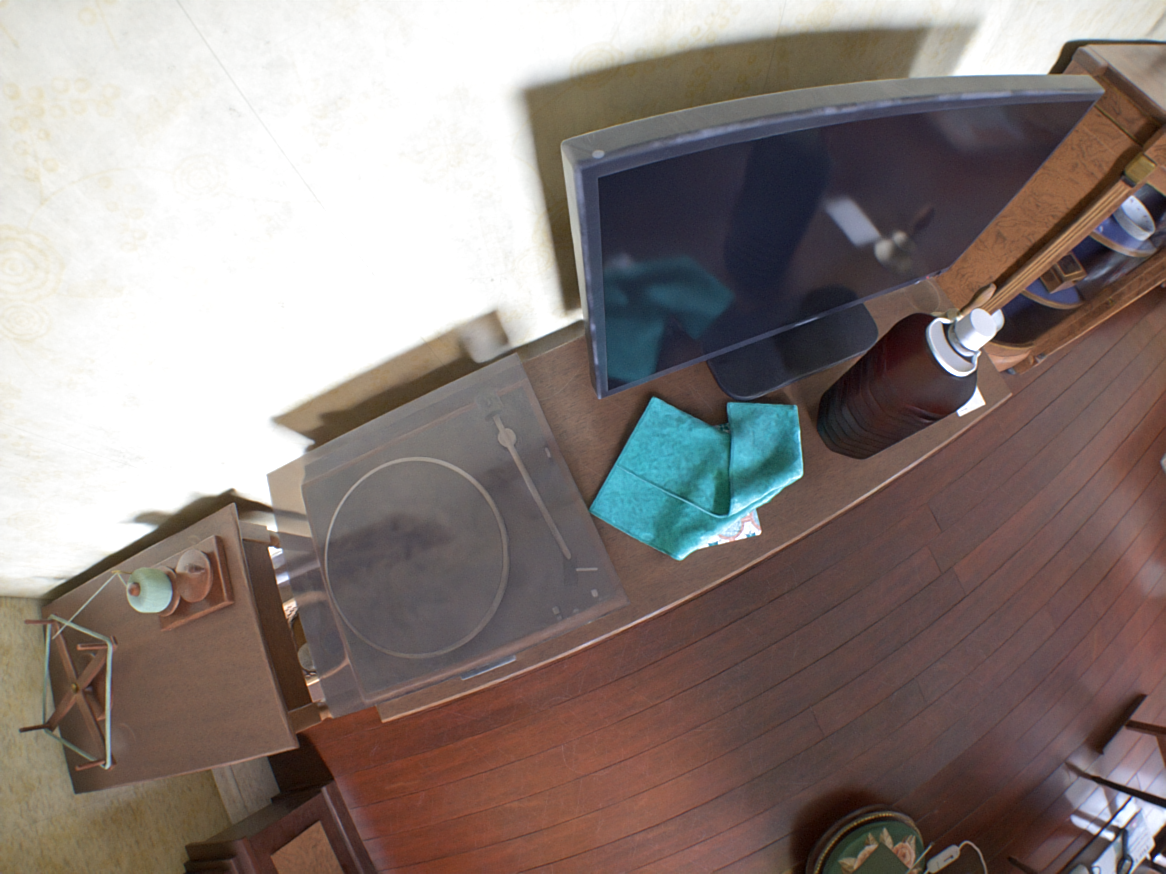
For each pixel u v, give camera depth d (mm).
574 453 727
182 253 351
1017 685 1081
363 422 797
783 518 669
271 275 434
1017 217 865
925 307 762
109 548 719
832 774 1086
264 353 528
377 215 439
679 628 1279
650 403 736
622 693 1231
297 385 617
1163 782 817
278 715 619
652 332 548
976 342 388
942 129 337
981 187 462
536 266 633
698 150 300
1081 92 311
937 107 308
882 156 358
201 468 667
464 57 327
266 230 385
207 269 382
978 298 622
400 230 471
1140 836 664
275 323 496
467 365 789
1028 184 788
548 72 372
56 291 292
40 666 652
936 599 1217
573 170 289
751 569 1314
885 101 295
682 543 651
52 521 547
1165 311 1442
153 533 763
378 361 663
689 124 289
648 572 661
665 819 1094
